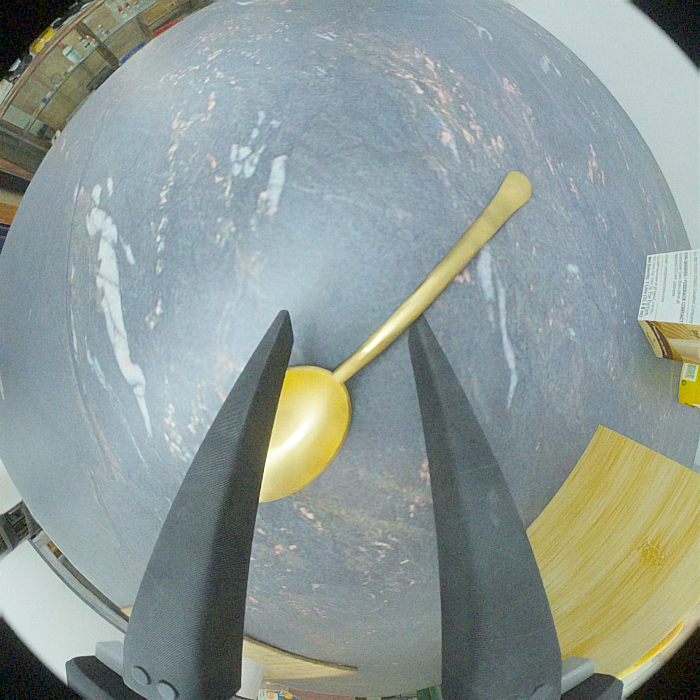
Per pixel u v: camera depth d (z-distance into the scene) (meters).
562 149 0.105
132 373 0.114
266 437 0.070
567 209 0.112
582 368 0.125
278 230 0.109
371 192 0.108
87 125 0.080
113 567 0.139
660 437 0.148
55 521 0.131
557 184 0.109
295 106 0.099
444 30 0.087
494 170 0.108
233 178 0.104
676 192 0.100
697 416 0.163
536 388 0.125
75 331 0.107
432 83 0.098
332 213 0.109
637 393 0.133
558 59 0.087
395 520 0.131
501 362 0.121
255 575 0.136
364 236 0.111
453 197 0.110
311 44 0.089
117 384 0.114
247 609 0.145
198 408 0.118
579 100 0.096
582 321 0.121
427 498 0.130
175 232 0.105
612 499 0.090
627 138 0.101
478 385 0.122
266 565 0.134
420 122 0.103
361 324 0.116
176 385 0.116
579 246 0.115
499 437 0.127
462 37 0.088
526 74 0.094
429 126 0.103
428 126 0.103
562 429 0.130
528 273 0.116
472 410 0.060
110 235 0.102
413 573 0.141
